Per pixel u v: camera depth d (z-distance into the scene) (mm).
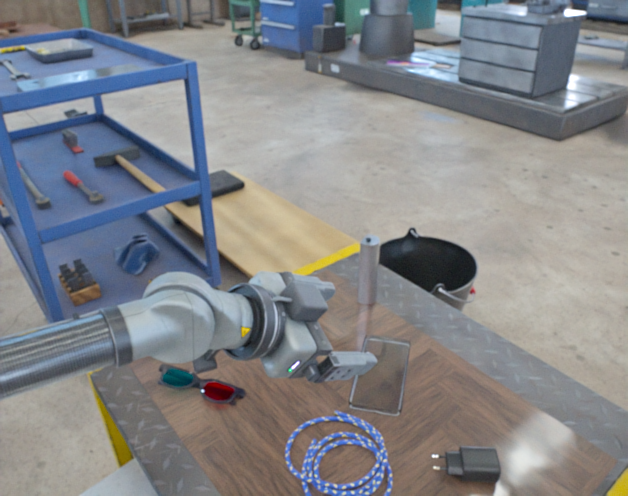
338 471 681
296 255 1920
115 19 7137
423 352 877
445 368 843
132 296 1594
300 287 494
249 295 477
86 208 1399
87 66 1466
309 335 486
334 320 954
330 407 777
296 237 2033
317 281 590
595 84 3681
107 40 1744
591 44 5231
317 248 1960
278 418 760
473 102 3610
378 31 4644
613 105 3532
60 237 1265
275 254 1927
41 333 363
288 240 2014
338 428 743
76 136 1785
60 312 1337
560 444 708
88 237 1912
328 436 724
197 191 1465
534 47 3177
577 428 732
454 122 3541
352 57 4629
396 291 1029
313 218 2165
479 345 890
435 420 752
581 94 3437
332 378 521
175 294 402
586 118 3326
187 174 1557
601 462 680
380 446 702
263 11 5571
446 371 837
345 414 758
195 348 416
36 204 1394
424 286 1826
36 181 1565
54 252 1823
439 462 690
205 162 1443
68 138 1774
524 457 692
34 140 1895
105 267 1736
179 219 2198
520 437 721
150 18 7100
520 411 761
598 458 686
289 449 708
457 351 878
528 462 685
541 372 830
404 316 962
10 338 358
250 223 2135
